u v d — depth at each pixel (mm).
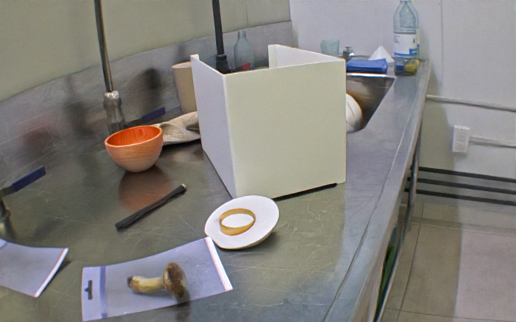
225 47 1160
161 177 583
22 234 440
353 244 386
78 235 438
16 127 571
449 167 1569
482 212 1557
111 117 695
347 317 281
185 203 500
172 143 700
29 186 589
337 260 365
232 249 398
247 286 342
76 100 695
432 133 1551
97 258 392
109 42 781
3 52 537
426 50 1421
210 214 469
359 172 542
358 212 443
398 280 1380
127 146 562
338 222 428
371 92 1206
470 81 1374
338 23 1556
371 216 416
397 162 537
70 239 429
